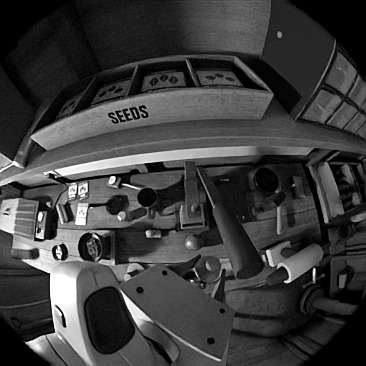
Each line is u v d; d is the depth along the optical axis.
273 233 0.488
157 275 0.124
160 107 0.138
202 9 0.112
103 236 0.545
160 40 0.178
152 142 0.152
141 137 0.157
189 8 0.111
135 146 0.154
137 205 0.586
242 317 0.970
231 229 0.120
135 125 0.161
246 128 0.150
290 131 0.146
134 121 0.154
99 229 0.558
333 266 0.801
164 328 0.068
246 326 0.914
